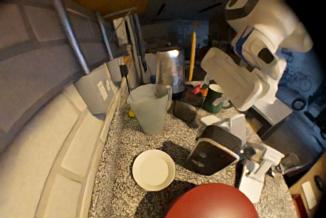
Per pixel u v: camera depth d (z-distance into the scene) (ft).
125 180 0.710
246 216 0.205
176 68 1.029
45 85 0.300
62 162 0.380
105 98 0.635
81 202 0.432
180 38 14.328
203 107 1.095
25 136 0.215
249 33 0.208
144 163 0.766
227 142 0.359
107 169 0.638
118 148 0.909
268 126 0.652
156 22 11.711
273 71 0.192
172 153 0.792
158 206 0.539
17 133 0.188
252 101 0.373
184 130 0.932
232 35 5.679
